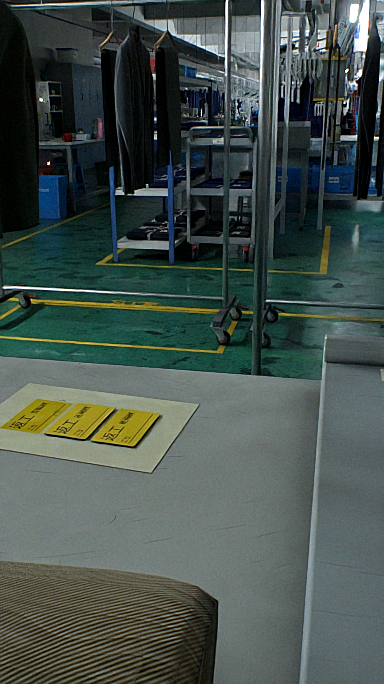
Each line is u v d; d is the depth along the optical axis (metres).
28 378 0.528
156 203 7.863
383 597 0.247
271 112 2.908
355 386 0.435
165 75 2.836
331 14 5.508
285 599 0.288
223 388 0.506
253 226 4.701
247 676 0.249
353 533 0.285
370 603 0.244
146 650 0.169
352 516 0.296
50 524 0.341
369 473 0.331
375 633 0.230
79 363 0.558
